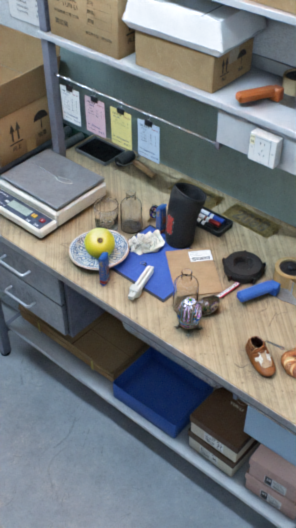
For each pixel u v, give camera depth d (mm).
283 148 1870
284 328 1975
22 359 2932
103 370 2611
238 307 2041
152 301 2065
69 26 2213
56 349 2747
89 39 2178
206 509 2405
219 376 1850
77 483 2487
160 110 2482
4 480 2499
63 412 2724
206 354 1906
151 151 2279
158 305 2052
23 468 2536
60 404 2753
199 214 2347
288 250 2232
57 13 2221
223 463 2297
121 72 2517
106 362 2591
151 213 2323
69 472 2522
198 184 2516
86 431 2655
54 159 2491
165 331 1973
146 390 2583
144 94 2495
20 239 2292
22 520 2381
